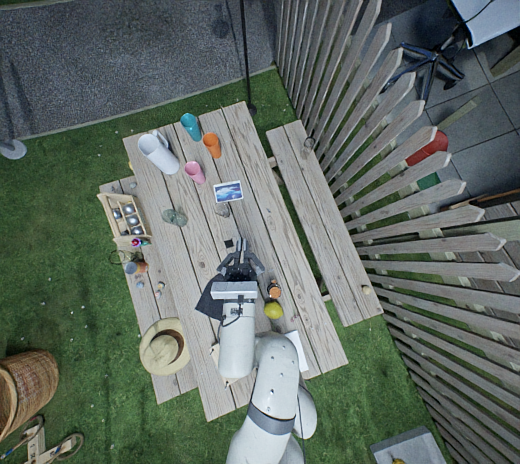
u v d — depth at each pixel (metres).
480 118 1.705
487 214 1.204
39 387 1.335
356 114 0.988
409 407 1.426
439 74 1.757
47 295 1.523
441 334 1.488
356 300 1.094
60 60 1.772
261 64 1.781
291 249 0.849
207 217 0.868
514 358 0.727
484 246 0.663
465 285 0.796
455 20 1.813
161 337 0.995
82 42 1.794
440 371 1.098
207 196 0.880
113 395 1.435
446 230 0.806
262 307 0.818
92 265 1.551
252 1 1.853
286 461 0.396
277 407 0.257
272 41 1.808
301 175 1.187
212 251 0.848
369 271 1.545
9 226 1.589
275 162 1.268
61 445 1.374
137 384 1.439
